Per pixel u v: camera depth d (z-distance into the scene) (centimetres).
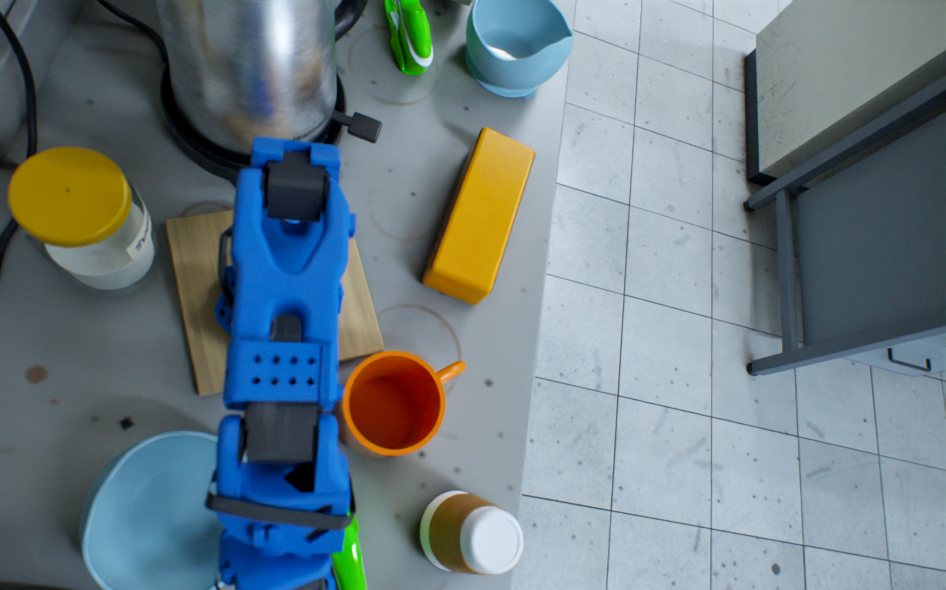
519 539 43.8
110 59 57.2
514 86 66.2
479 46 63.4
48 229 39.6
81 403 47.8
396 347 56.6
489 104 68.3
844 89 167.7
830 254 163.6
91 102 55.4
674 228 186.4
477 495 54.5
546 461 151.6
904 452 185.3
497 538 43.3
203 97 48.2
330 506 29.5
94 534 42.2
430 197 62.5
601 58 199.6
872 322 146.1
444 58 68.5
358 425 52.8
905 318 138.1
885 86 154.4
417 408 53.1
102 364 49.1
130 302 51.1
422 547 50.4
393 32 65.1
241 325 29.1
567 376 160.5
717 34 219.9
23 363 47.5
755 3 231.7
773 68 200.4
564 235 173.9
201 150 55.0
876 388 189.9
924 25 147.5
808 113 179.2
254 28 41.6
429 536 48.6
